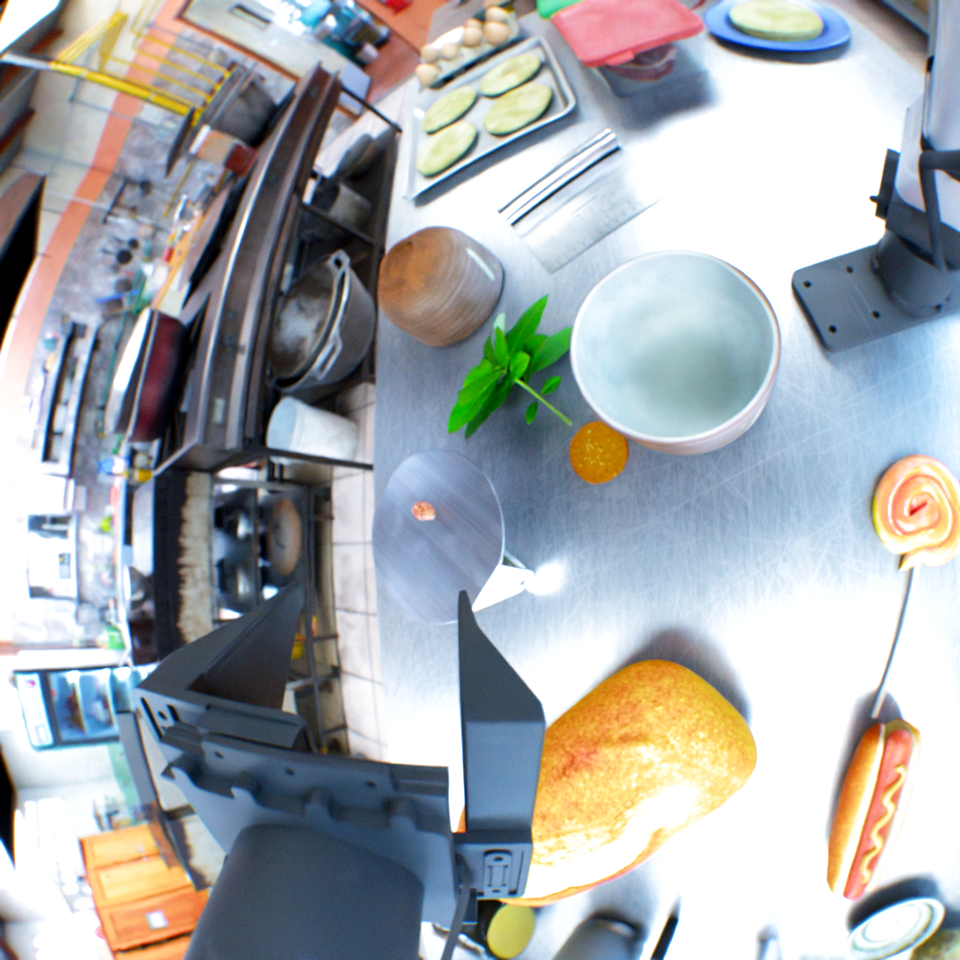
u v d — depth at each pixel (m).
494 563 0.287
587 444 0.321
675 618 0.276
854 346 0.207
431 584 0.319
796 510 0.234
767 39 0.196
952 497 0.159
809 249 0.223
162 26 0.921
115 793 3.069
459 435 0.401
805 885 0.171
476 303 0.368
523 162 0.384
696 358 0.264
